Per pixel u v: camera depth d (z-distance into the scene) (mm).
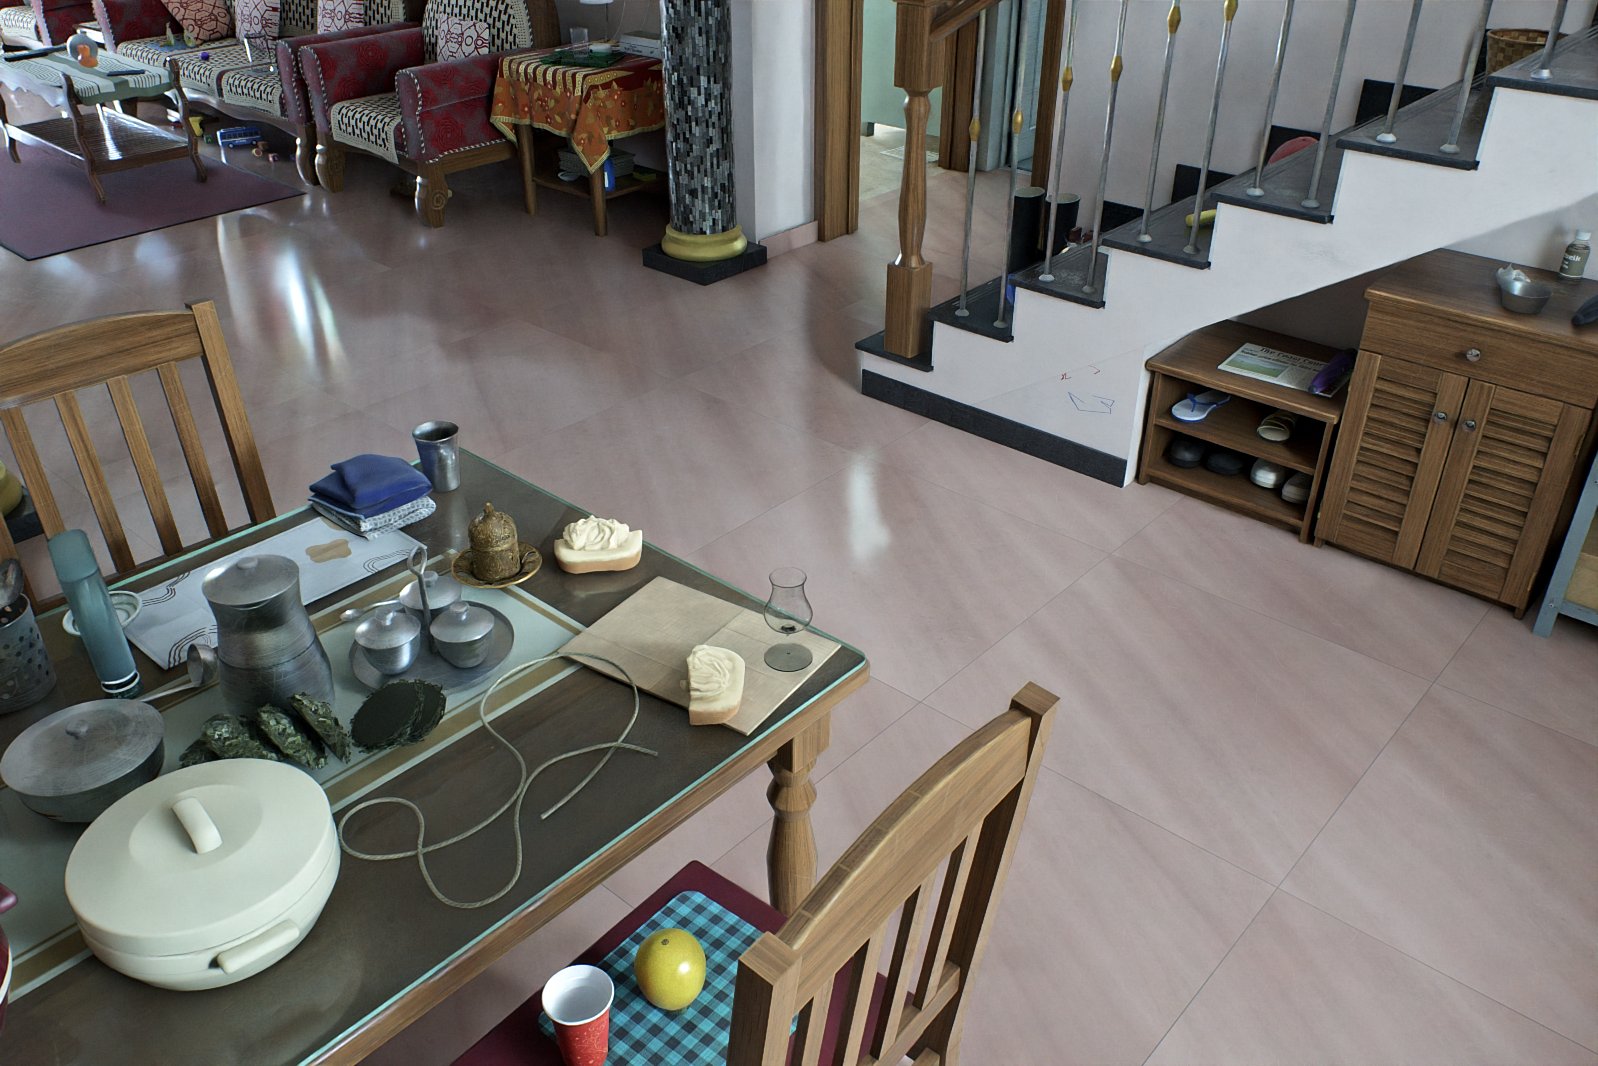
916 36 3457
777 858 1790
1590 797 2523
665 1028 1535
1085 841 2423
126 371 2056
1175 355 3418
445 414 3988
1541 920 2258
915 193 3692
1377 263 2890
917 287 3822
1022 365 3654
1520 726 2707
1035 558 3272
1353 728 2702
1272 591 3142
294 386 4165
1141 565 3243
